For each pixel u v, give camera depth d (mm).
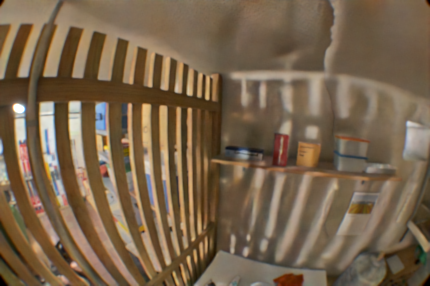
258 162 688
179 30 374
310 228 724
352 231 551
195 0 234
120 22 264
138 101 395
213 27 363
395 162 395
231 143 941
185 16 300
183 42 458
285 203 808
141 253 428
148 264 451
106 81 288
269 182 848
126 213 393
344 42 272
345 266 535
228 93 905
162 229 552
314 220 711
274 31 346
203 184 860
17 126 897
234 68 752
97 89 269
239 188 946
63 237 152
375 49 207
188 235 743
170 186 598
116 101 327
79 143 2480
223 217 1037
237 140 917
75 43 188
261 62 627
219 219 1058
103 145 1191
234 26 354
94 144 301
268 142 825
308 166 603
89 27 228
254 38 411
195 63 684
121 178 384
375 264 244
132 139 417
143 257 433
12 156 80
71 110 2194
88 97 251
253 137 862
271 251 877
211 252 1080
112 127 349
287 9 231
